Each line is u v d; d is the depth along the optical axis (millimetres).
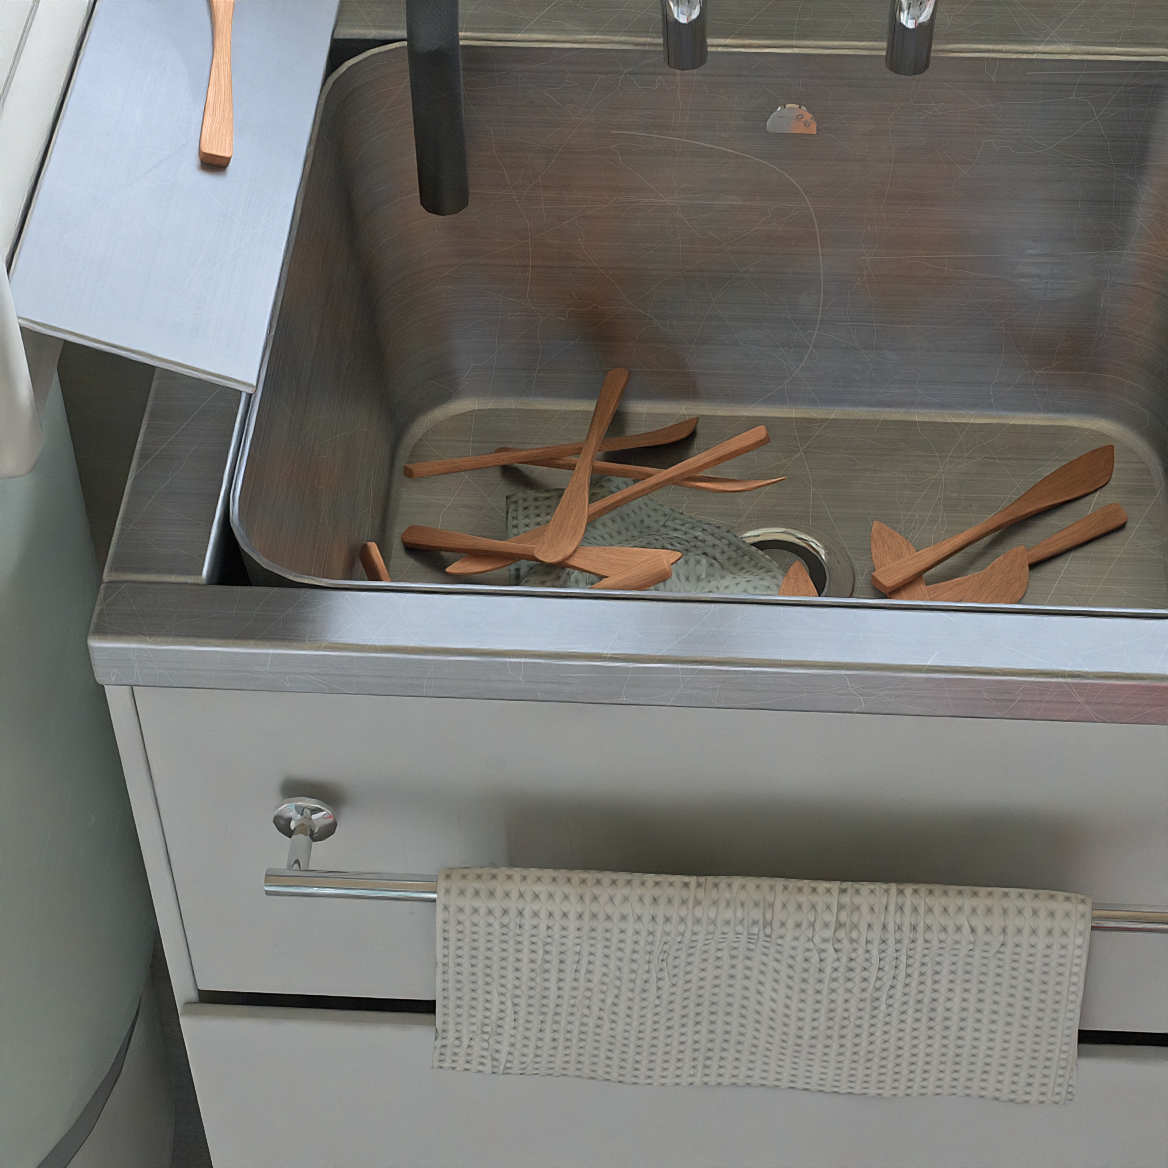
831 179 1416
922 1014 1177
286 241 1095
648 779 1161
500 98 1398
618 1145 1353
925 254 1442
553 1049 1213
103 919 1470
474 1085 1322
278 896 1241
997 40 1368
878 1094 1222
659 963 1158
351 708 1140
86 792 1410
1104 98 1373
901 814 1167
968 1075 1209
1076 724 1117
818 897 1133
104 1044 1510
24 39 1063
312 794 1185
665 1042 1203
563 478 1482
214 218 1089
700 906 1136
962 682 1087
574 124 1405
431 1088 1327
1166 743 1121
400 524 1461
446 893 1143
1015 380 1492
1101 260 1437
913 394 1504
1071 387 1493
